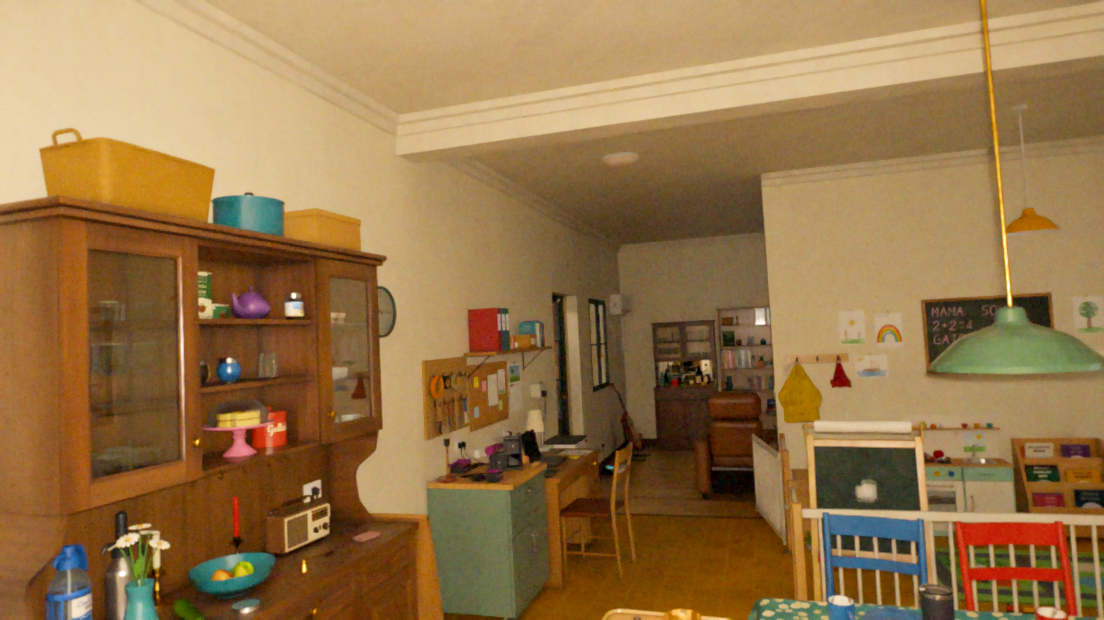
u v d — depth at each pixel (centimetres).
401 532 290.3
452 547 401.5
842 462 372.7
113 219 184.0
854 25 304.6
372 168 374.4
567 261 752.1
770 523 544.7
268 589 228.4
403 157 406.6
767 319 949.1
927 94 403.5
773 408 928.6
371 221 370.1
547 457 527.2
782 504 503.9
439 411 422.1
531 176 560.8
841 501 368.3
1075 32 297.7
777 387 587.7
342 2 261.8
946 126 473.3
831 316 576.8
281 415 264.5
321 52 305.2
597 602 424.8
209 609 212.9
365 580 265.6
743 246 977.6
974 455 535.1
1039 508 500.9
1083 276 523.3
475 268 503.7
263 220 248.1
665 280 1009.4
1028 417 530.9
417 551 308.7
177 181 210.1
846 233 575.7
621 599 427.7
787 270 588.8
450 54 314.5
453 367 452.4
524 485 416.2
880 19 299.7
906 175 563.4
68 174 190.3
